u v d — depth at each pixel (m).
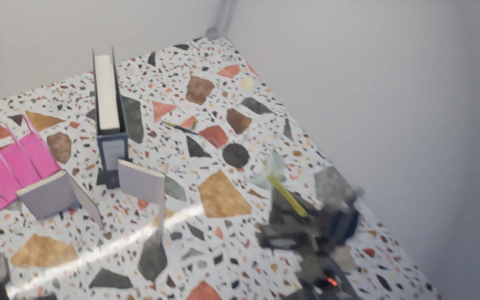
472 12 0.591
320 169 1.025
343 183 0.998
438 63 0.667
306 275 0.468
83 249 0.889
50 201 0.868
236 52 1.315
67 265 0.866
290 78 1.086
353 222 0.444
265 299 0.823
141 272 0.857
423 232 0.819
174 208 0.954
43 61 1.122
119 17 1.105
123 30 1.159
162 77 1.239
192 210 0.950
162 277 0.850
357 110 0.883
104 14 1.070
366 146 0.894
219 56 1.302
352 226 0.445
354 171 0.961
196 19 1.268
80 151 1.059
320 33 0.915
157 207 0.955
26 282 0.843
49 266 0.865
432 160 0.741
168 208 0.954
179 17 1.222
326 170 1.023
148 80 1.230
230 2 1.210
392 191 0.863
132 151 1.060
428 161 0.750
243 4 1.190
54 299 0.502
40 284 0.841
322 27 0.902
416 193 0.803
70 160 1.041
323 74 0.952
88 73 1.250
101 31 1.122
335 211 0.437
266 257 0.878
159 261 0.872
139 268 0.862
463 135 0.667
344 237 0.448
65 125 1.116
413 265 0.868
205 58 1.295
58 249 0.889
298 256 0.880
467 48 0.614
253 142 1.079
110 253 0.883
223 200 0.967
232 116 1.138
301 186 0.993
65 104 1.166
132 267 0.864
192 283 0.843
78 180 1.002
